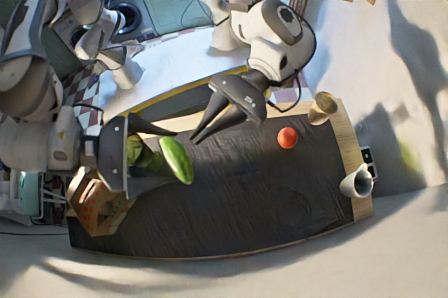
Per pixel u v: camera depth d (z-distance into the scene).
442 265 0.058
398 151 0.595
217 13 0.622
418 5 0.205
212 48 0.838
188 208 0.496
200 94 1.105
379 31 0.505
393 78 0.537
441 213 0.168
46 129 0.166
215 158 0.539
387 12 0.393
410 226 0.227
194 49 0.843
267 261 0.379
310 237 0.455
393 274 0.124
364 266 0.192
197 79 0.777
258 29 0.300
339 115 0.572
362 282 0.150
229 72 0.815
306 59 0.336
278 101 1.435
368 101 0.768
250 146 0.546
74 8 0.280
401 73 0.476
